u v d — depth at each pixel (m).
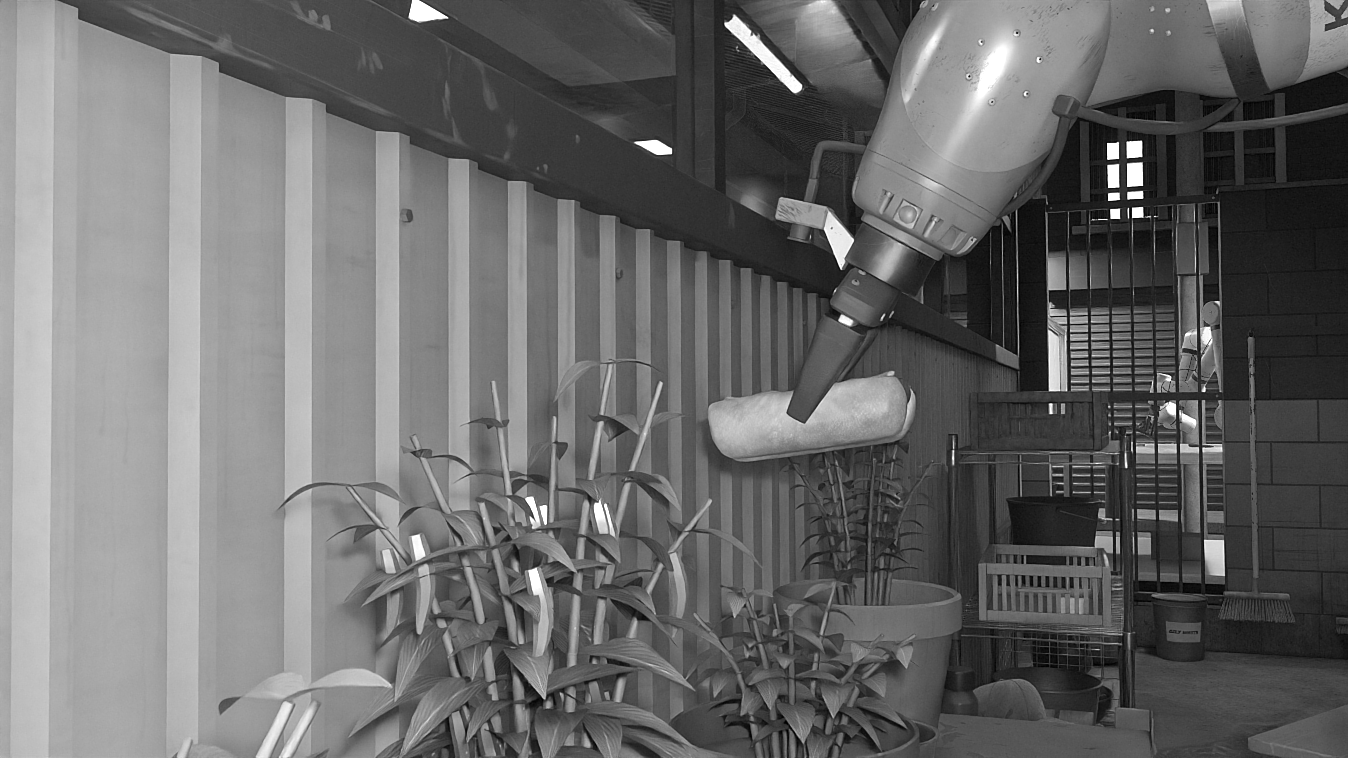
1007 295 5.864
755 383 1.588
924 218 0.774
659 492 0.540
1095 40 0.737
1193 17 0.753
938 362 3.221
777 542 1.680
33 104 0.520
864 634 1.035
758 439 0.837
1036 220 5.874
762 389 1.613
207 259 0.610
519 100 0.898
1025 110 0.746
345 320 0.738
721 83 1.500
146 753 0.581
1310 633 5.406
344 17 0.693
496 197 0.923
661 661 0.493
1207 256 8.984
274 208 0.677
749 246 1.468
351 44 0.699
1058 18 0.729
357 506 0.747
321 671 0.692
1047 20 0.729
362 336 0.755
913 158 0.769
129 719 0.572
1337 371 5.393
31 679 0.513
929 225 0.780
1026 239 5.888
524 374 0.941
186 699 0.597
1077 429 2.916
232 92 0.646
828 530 1.098
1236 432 5.534
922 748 0.850
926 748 0.853
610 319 1.110
